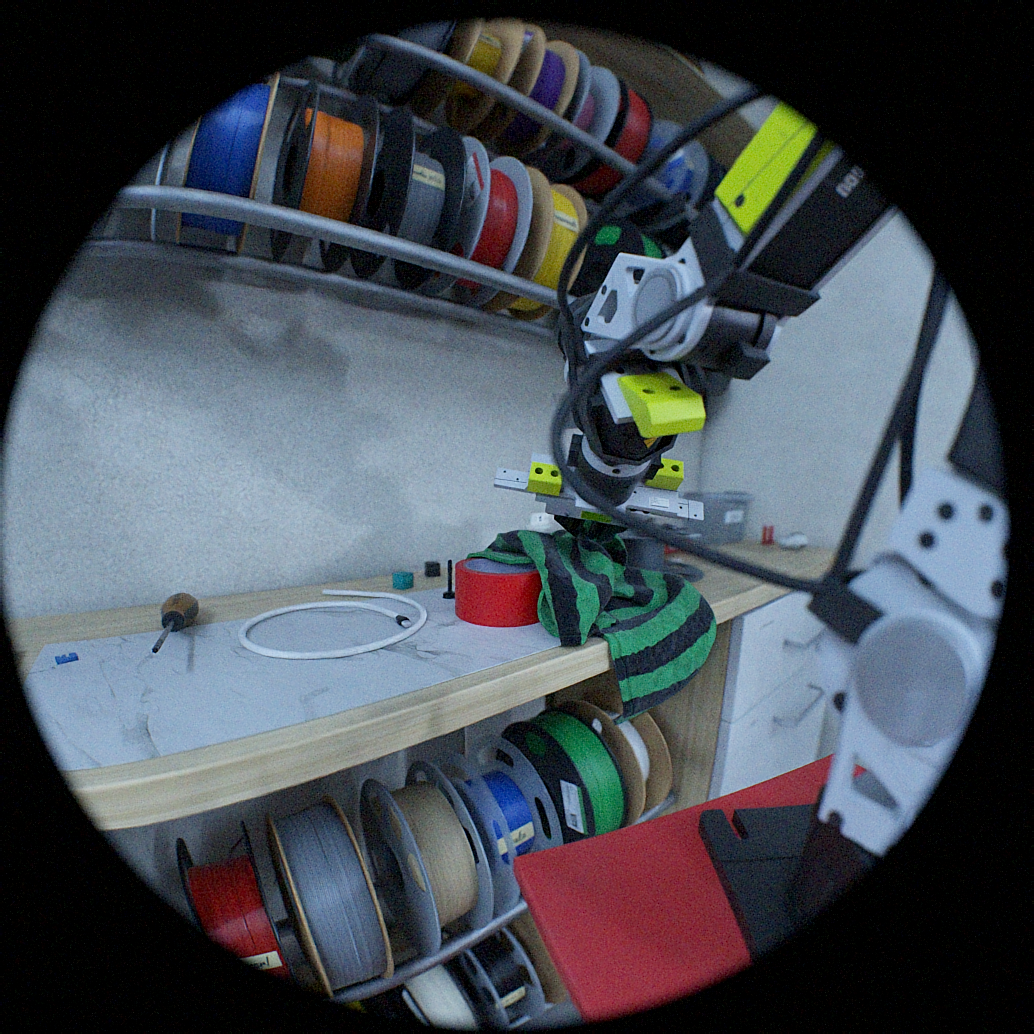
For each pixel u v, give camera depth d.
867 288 0.845
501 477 0.431
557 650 0.382
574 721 0.594
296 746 0.241
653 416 0.258
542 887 0.208
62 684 0.268
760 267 0.198
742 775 0.665
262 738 0.241
